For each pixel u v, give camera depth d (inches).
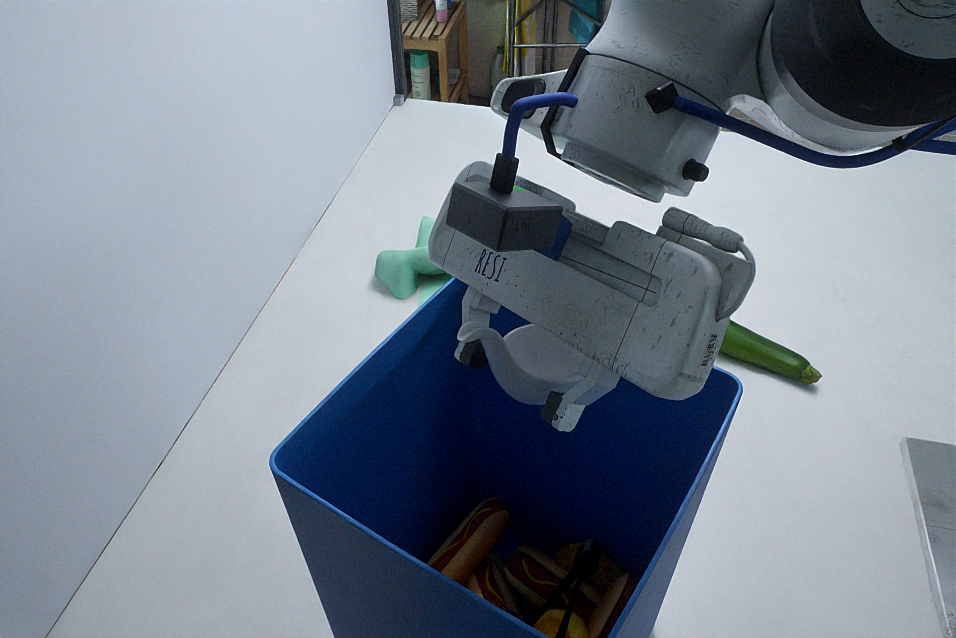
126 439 34.38
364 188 54.73
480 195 14.79
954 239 50.24
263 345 43.23
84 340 30.68
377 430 24.40
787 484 36.48
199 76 35.73
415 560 17.75
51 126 27.38
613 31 16.02
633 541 29.34
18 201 26.43
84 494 32.17
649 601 21.03
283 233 46.78
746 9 15.29
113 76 30.11
